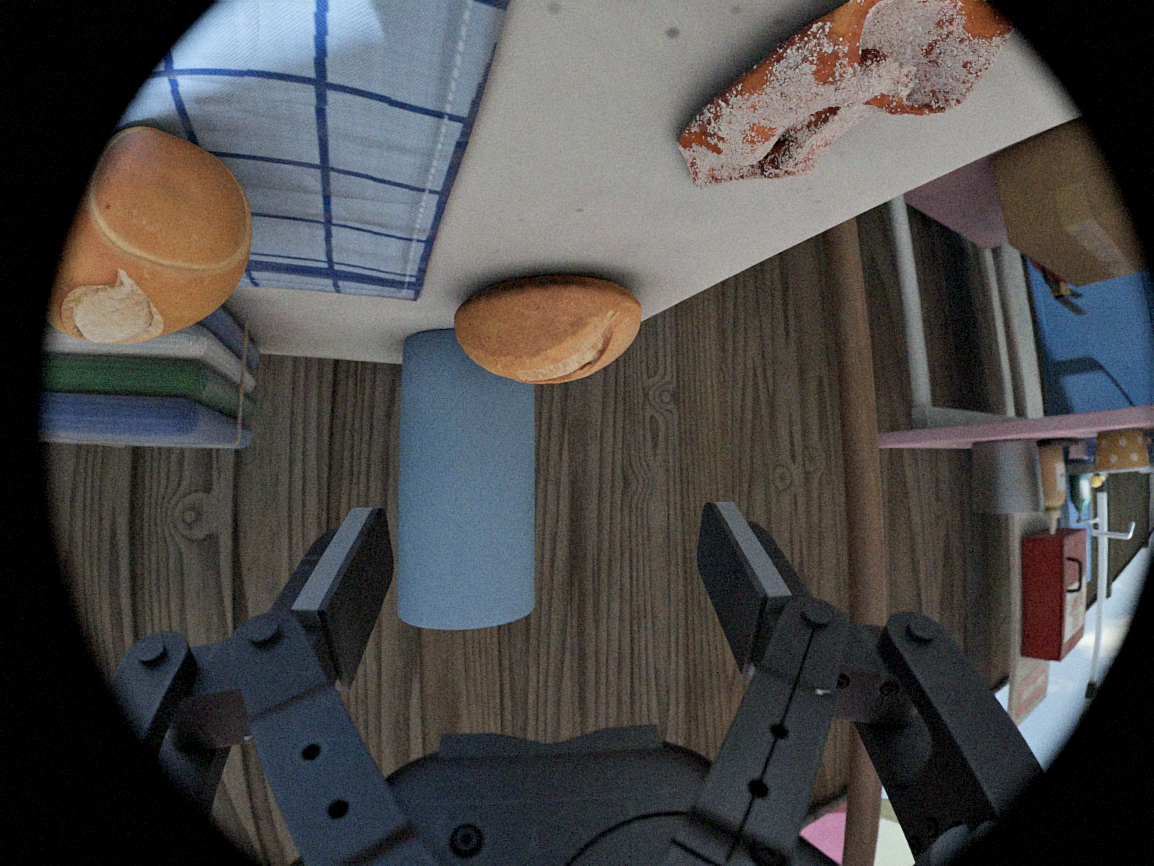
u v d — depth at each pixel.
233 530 0.491
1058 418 0.546
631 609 0.724
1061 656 0.978
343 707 0.061
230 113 0.133
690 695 0.757
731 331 0.885
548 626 0.651
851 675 0.083
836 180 0.187
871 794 0.463
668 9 0.112
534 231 0.228
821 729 0.061
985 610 1.284
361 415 0.573
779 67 0.116
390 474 0.578
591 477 0.711
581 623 0.681
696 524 0.796
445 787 0.058
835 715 0.087
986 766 0.058
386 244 0.228
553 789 0.058
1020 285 1.287
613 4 0.111
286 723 0.057
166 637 0.072
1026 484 0.629
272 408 0.525
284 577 0.509
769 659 0.078
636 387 0.771
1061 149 0.601
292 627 0.078
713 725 0.767
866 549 0.496
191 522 0.471
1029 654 1.047
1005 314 1.019
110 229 0.115
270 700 0.065
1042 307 1.399
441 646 0.587
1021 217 0.670
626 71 0.133
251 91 0.125
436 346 0.373
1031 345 1.274
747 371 0.889
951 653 0.078
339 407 0.564
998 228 0.945
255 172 0.165
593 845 0.052
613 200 0.203
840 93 0.117
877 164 0.174
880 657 0.084
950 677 0.073
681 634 0.752
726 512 0.120
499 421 0.378
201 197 0.131
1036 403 1.244
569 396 0.713
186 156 0.128
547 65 0.130
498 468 0.373
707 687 0.770
